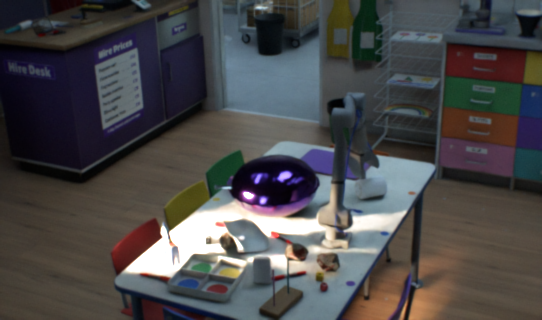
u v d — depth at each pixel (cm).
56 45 418.4
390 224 274.8
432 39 444.1
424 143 490.6
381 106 508.5
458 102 421.8
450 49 412.3
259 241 263.3
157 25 499.5
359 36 489.3
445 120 429.4
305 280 241.9
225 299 231.6
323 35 508.0
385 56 493.5
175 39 522.1
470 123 423.3
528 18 387.3
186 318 226.0
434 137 498.0
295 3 726.9
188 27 535.1
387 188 302.7
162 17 502.7
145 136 513.4
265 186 270.3
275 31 701.7
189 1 525.7
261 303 230.8
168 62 514.4
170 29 514.4
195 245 265.1
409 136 505.9
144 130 504.1
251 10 746.4
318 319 222.2
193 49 541.6
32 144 461.1
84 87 440.5
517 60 398.1
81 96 439.3
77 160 448.5
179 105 536.1
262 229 274.4
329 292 235.1
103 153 467.0
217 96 567.2
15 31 450.8
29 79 440.9
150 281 244.3
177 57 523.8
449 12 463.3
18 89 448.3
